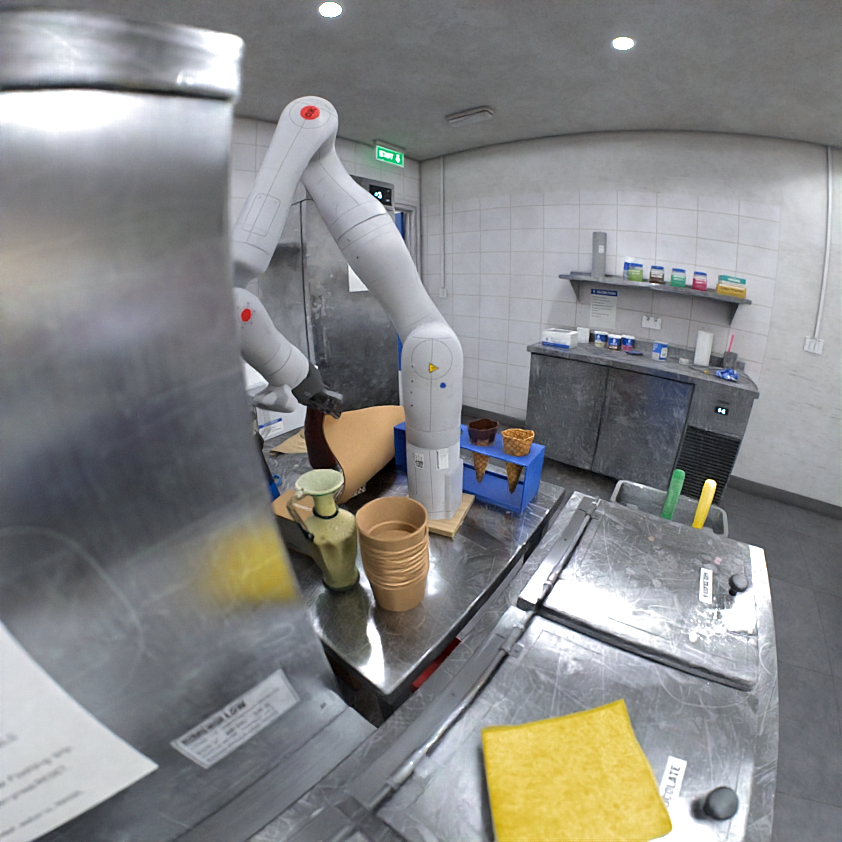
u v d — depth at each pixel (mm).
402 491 730
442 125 2079
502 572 518
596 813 162
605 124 1765
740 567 413
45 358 87
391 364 2386
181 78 85
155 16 540
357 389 2197
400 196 2870
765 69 685
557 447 2388
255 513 192
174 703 152
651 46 855
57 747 83
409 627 421
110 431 117
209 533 168
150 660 140
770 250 1511
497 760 222
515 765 216
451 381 524
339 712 304
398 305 537
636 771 188
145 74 74
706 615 350
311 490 434
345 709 312
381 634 409
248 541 190
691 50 785
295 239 1685
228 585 182
